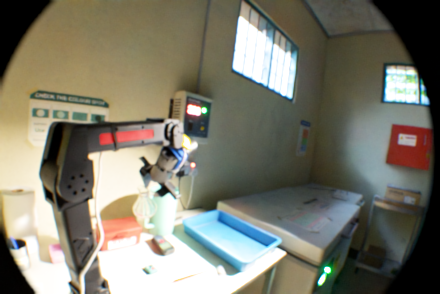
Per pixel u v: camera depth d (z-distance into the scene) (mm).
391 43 1851
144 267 623
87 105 756
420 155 1568
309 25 1989
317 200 1540
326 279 1009
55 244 616
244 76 1409
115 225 739
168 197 831
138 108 907
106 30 748
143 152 960
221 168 1372
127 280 560
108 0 723
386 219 1927
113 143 334
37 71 614
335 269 1188
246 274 666
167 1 899
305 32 1940
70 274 320
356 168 2193
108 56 776
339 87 2338
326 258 834
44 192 279
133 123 369
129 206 954
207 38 1106
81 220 299
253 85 1465
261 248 845
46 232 712
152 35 886
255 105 1522
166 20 918
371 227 2037
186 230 894
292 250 871
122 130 346
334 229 988
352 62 2211
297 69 1941
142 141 396
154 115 968
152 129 411
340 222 1097
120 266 617
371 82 2065
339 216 1202
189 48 1037
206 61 1130
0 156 569
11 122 583
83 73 725
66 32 650
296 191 1776
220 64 1207
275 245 784
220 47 1184
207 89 1170
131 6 792
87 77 738
